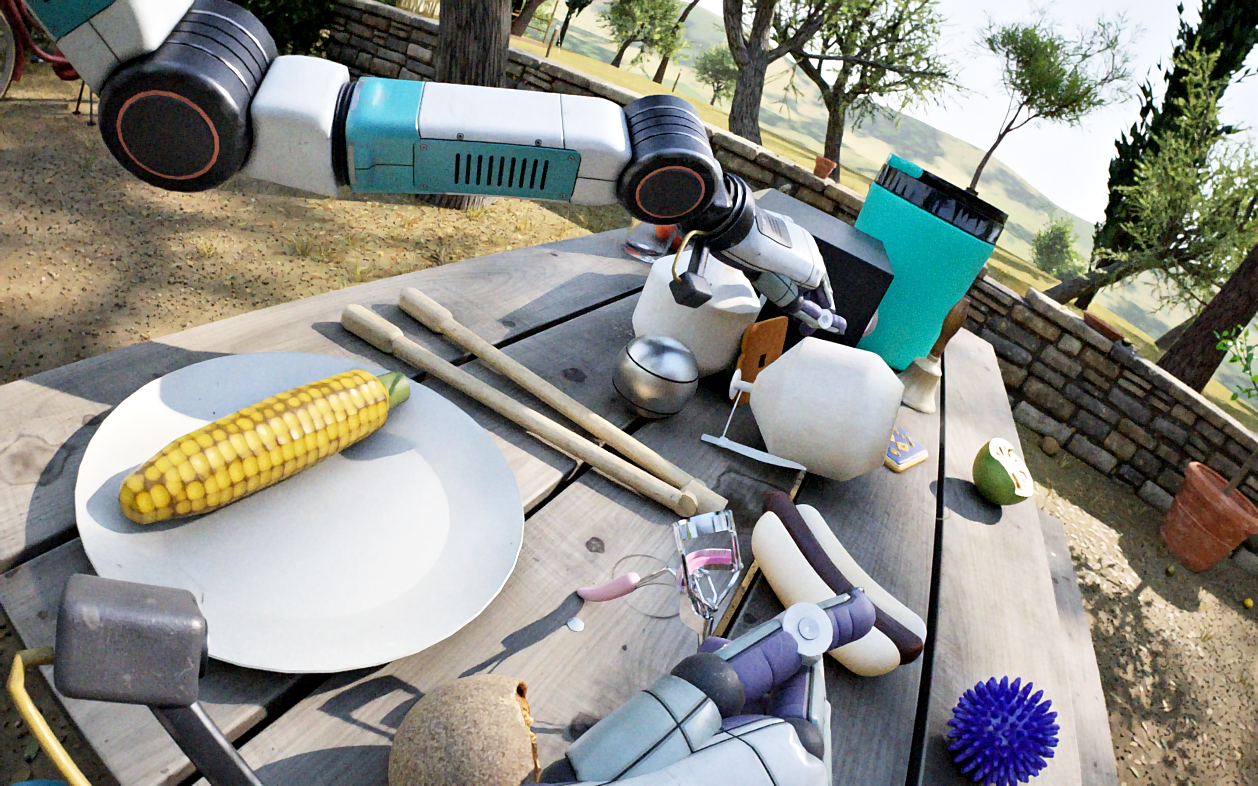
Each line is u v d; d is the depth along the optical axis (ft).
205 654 0.306
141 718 0.661
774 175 12.600
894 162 2.867
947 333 2.653
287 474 1.065
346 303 1.757
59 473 0.892
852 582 1.325
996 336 11.524
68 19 0.776
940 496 2.144
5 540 0.744
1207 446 10.109
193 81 0.931
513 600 1.114
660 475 1.558
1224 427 9.786
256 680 0.790
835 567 1.327
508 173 1.303
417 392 1.424
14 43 6.376
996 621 1.565
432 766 0.614
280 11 15.116
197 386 1.162
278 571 0.948
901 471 2.122
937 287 2.860
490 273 2.295
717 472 1.722
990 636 1.498
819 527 1.412
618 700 1.008
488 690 0.699
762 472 1.805
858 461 1.650
